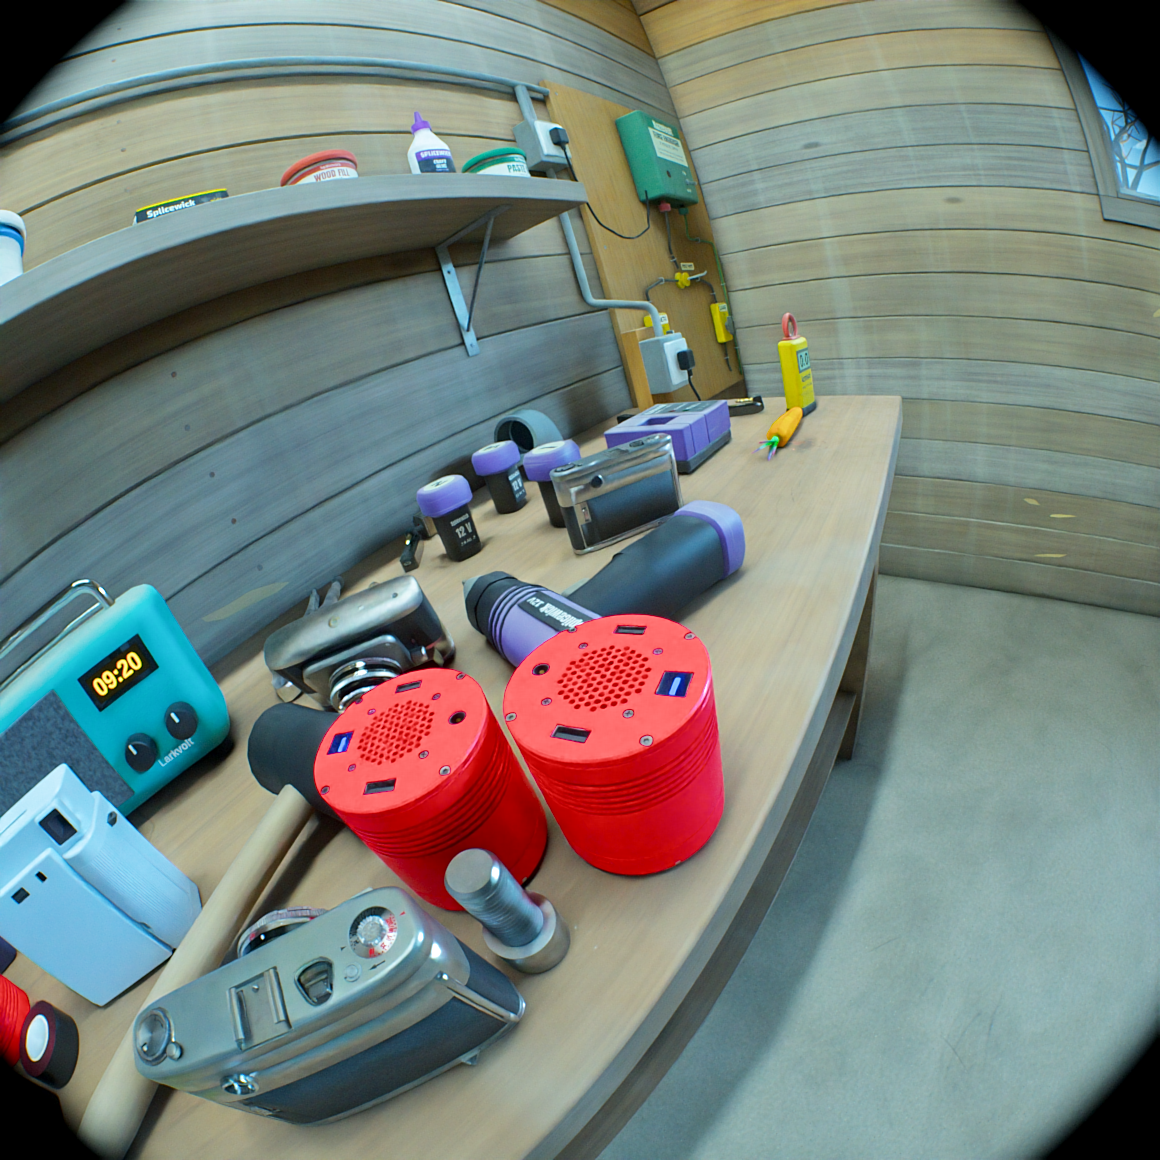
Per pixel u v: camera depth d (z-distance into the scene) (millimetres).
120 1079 69
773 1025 613
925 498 1412
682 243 1184
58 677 213
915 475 1397
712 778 170
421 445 712
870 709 1186
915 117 713
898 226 982
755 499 467
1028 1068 284
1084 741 760
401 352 654
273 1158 73
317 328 547
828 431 601
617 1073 124
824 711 258
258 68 324
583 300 936
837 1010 590
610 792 148
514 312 804
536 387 875
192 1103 86
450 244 667
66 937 112
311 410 568
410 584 306
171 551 452
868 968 636
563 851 201
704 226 1279
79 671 225
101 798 163
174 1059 59
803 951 723
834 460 504
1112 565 966
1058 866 576
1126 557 912
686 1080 567
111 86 169
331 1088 89
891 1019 526
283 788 223
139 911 147
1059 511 1063
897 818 888
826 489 444
